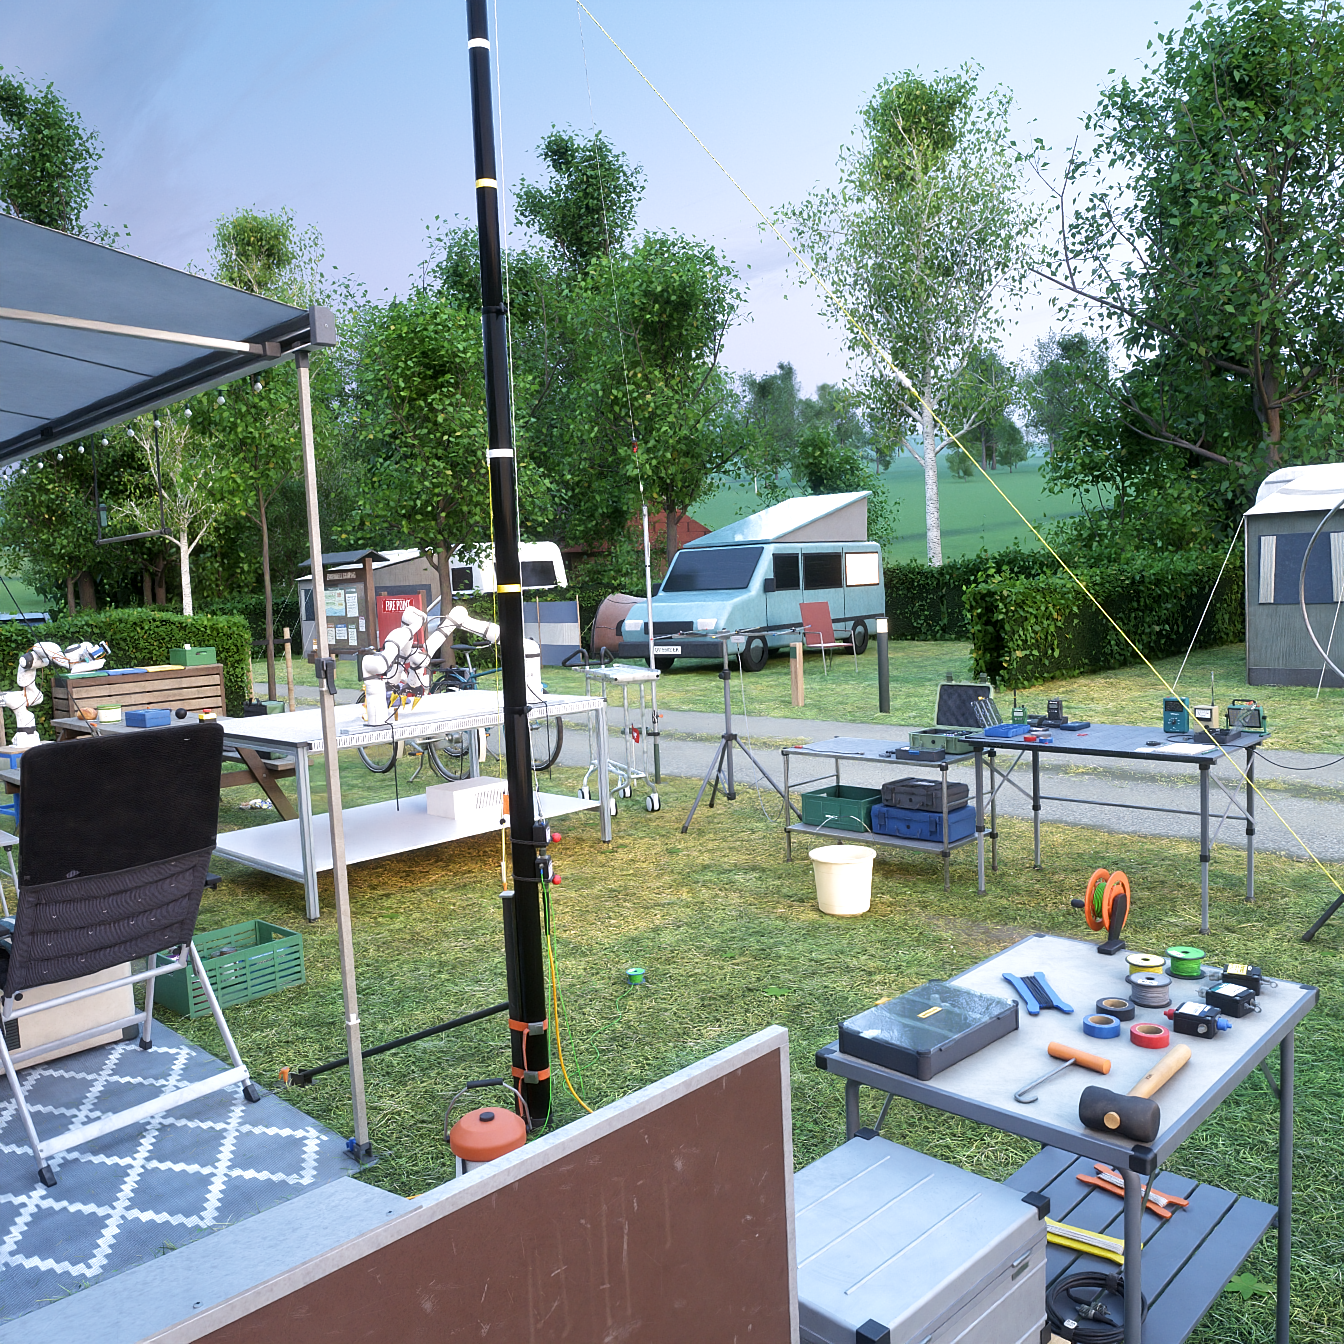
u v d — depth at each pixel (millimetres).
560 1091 3332
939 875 5472
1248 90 17941
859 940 4573
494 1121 1265
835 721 11263
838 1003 3914
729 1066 974
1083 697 12255
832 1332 1266
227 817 7691
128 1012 3841
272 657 12680
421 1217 754
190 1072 3562
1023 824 6450
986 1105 1607
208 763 3193
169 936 3354
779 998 3981
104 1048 3782
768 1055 1013
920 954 4270
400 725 5480
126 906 3151
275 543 40964
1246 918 4541
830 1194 1518
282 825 6262
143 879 3147
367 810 6586
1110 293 18893
